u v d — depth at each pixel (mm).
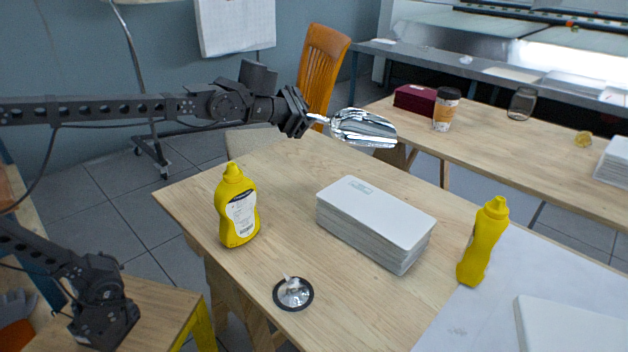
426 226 665
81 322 617
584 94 2092
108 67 2253
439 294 625
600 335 530
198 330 845
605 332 535
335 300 608
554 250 731
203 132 2861
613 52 2504
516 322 569
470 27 3225
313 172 972
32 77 1973
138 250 1696
